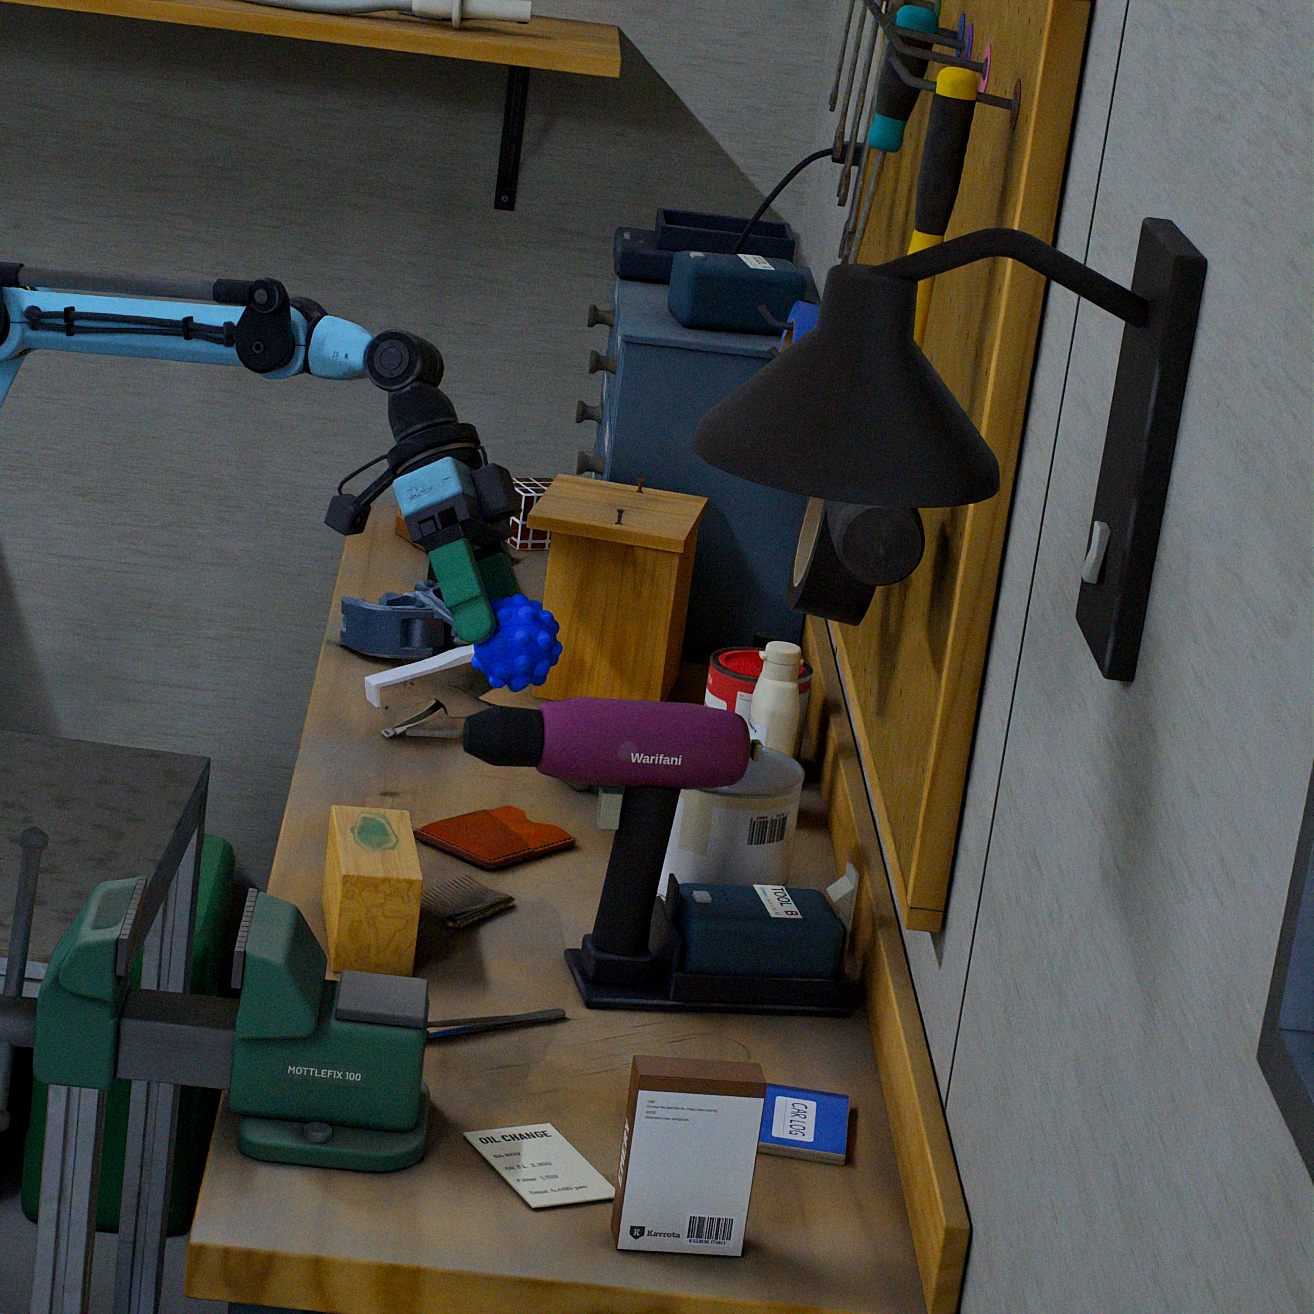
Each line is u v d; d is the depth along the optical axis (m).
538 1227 2.026
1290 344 1.442
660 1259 2.007
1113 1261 1.584
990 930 2.024
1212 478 1.563
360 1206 2.022
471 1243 1.996
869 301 1.655
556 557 2.916
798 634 3.096
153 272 3.790
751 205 3.781
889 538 2.160
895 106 2.429
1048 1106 1.784
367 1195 2.037
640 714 2.310
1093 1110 1.668
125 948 2.029
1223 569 1.519
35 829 2.116
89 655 3.921
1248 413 1.505
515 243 3.788
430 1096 2.176
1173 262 1.626
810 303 3.195
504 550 2.578
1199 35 1.706
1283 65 1.514
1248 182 1.557
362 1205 2.024
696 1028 2.330
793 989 2.364
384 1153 2.062
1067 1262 1.689
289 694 3.939
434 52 3.466
